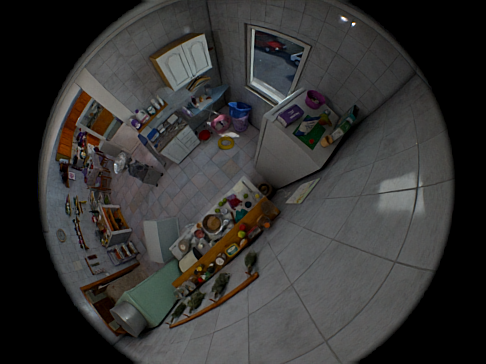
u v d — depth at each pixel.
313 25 0.401
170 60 0.905
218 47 1.305
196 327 0.372
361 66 0.453
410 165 0.169
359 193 0.382
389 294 0.064
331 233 0.381
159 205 2.597
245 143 2.787
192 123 2.613
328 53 0.585
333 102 1.005
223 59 1.531
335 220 0.415
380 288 0.094
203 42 0.948
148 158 2.758
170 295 1.006
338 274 0.222
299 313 0.203
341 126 0.770
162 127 1.897
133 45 0.460
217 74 1.939
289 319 0.203
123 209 2.569
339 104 0.963
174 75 1.139
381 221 0.209
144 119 1.447
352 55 0.432
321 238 0.409
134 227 2.509
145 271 2.338
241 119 2.323
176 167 2.718
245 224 1.178
